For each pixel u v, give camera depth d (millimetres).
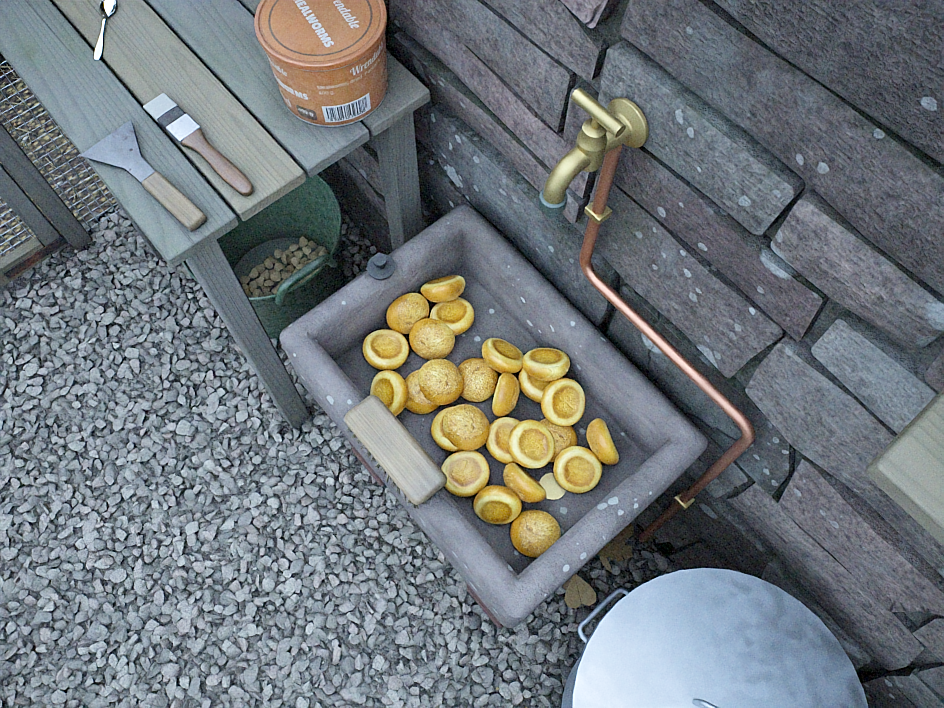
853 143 649
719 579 1143
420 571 1667
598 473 1211
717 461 1161
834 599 1189
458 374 1257
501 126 1122
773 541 1260
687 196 863
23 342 1885
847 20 581
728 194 809
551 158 1055
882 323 755
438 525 1090
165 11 1228
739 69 711
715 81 748
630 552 1672
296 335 1198
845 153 663
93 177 2059
